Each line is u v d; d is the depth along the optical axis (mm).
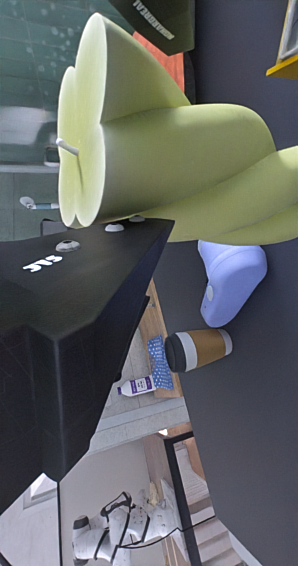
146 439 2097
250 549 415
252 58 280
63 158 111
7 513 2626
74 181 98
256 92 279
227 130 90
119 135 73
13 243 63
